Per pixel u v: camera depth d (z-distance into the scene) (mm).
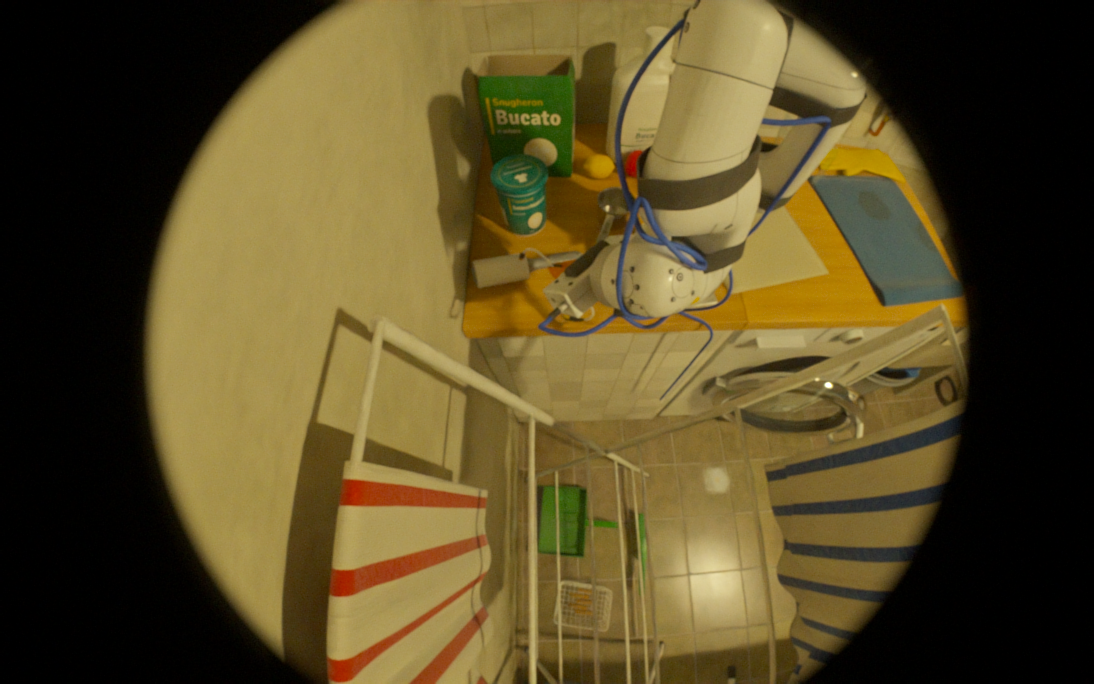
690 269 346
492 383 361
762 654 1118
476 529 456
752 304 683
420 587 253
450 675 275
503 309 691
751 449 1434
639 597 1228
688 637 1164
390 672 205
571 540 1314
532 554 379
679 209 290
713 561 1268
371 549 199
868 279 703
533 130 729
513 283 716
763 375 931
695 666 1121
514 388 1092
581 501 1371
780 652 1114
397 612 210
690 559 1275
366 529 194
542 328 429
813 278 706
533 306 693
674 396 1265
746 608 1192
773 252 730
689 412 1445
